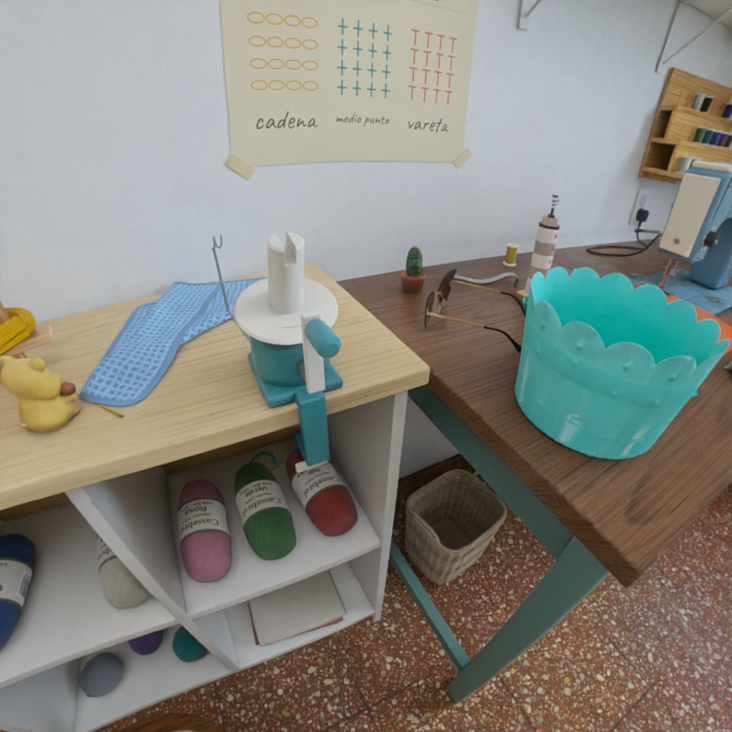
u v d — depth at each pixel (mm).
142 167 445
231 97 446
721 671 697
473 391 409
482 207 733
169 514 622
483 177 695
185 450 297
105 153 414
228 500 671
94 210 444
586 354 283
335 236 633
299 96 483
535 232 839
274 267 274
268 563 571
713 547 950
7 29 311
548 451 334
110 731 623
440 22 495
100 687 593
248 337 357
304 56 453
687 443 333
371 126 552
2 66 324
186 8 367
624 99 736
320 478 624
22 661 412
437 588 926
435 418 519
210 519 556
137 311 478
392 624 849
